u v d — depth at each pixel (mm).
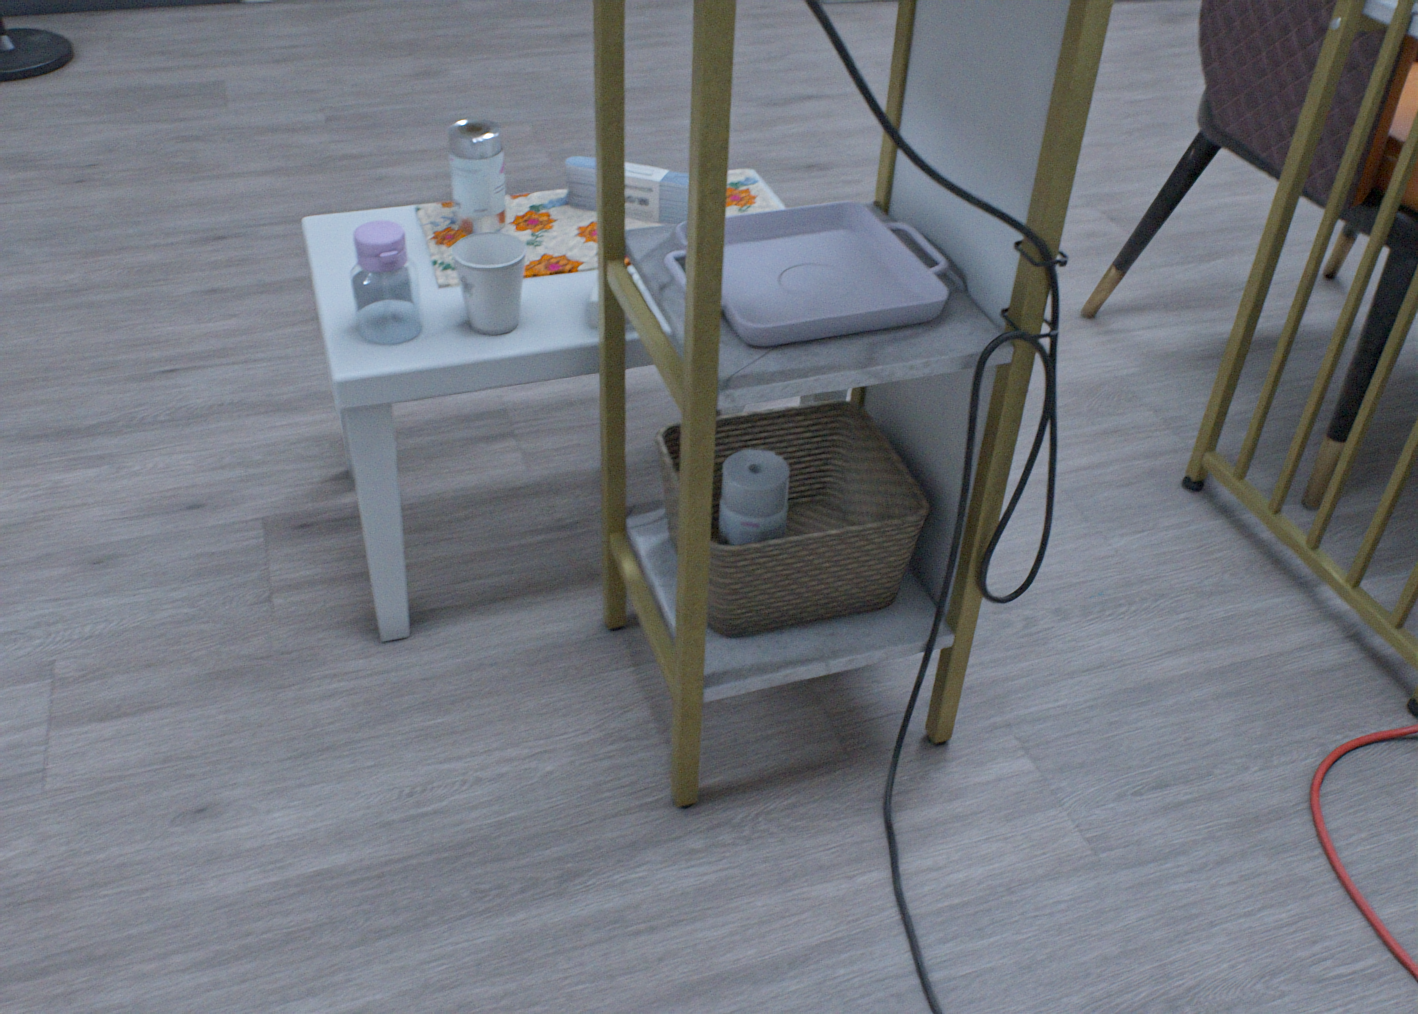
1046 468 1741
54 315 1947
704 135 852
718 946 1150
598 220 1166
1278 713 1402
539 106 2673
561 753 1317
